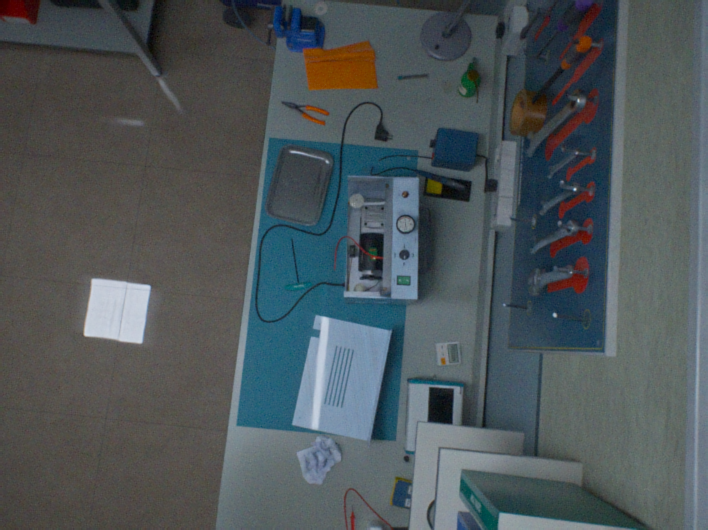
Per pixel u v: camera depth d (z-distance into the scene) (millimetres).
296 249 1845
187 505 2601
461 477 965
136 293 2736
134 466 2625
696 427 653
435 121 1909
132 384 2677
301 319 1815
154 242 2770
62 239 2773
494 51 1942
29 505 2603
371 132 1904
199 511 2597
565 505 802
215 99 2870
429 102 1918
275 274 1835
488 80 1928
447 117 1910
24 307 2728
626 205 909
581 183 1066
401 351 1800
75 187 2809
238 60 2898
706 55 715
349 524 1733
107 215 2789
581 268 1025
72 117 2859
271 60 2897
